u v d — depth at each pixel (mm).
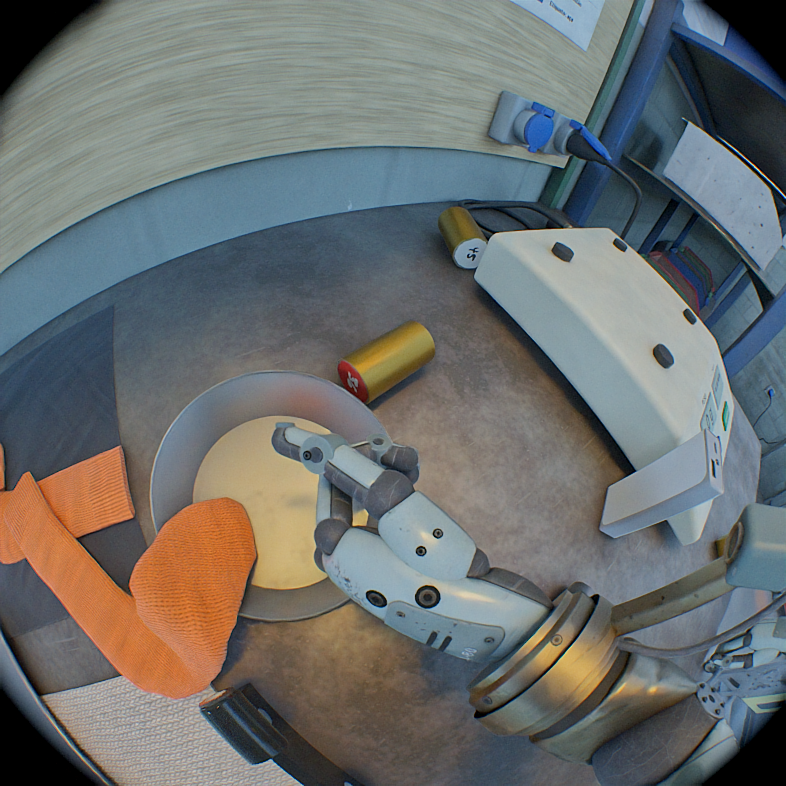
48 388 177
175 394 210
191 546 134
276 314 269
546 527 209
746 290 1332
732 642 124
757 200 262
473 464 227
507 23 188
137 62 88
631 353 220
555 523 212
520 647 75
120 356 215
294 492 191
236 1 88
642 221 1009
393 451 148
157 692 91
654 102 402
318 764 86
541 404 269
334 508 114
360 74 213
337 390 203
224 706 74
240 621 142
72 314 224
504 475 227
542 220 513
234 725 69
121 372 207
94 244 208
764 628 94
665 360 218
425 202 449
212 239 310
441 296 320
